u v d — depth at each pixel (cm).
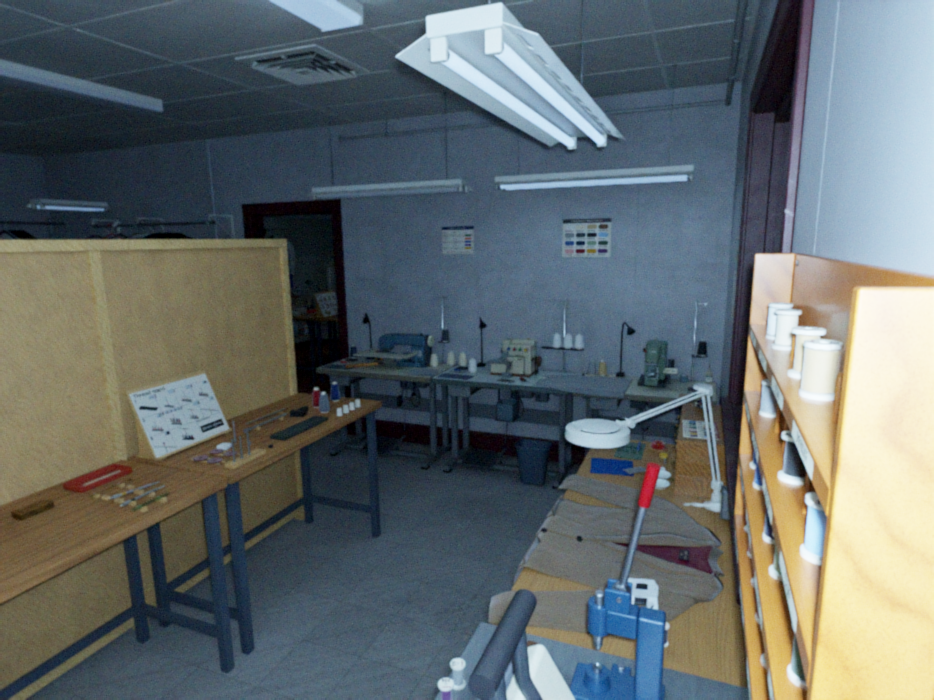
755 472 88.3
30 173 632.2
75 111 427.7
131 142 562.6
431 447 474.1
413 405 504.8
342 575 315.1
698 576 167.8
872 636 32.9
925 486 30.6
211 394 289.1
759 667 67.2
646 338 429.0
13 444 217.5
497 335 473.7
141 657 254.7
